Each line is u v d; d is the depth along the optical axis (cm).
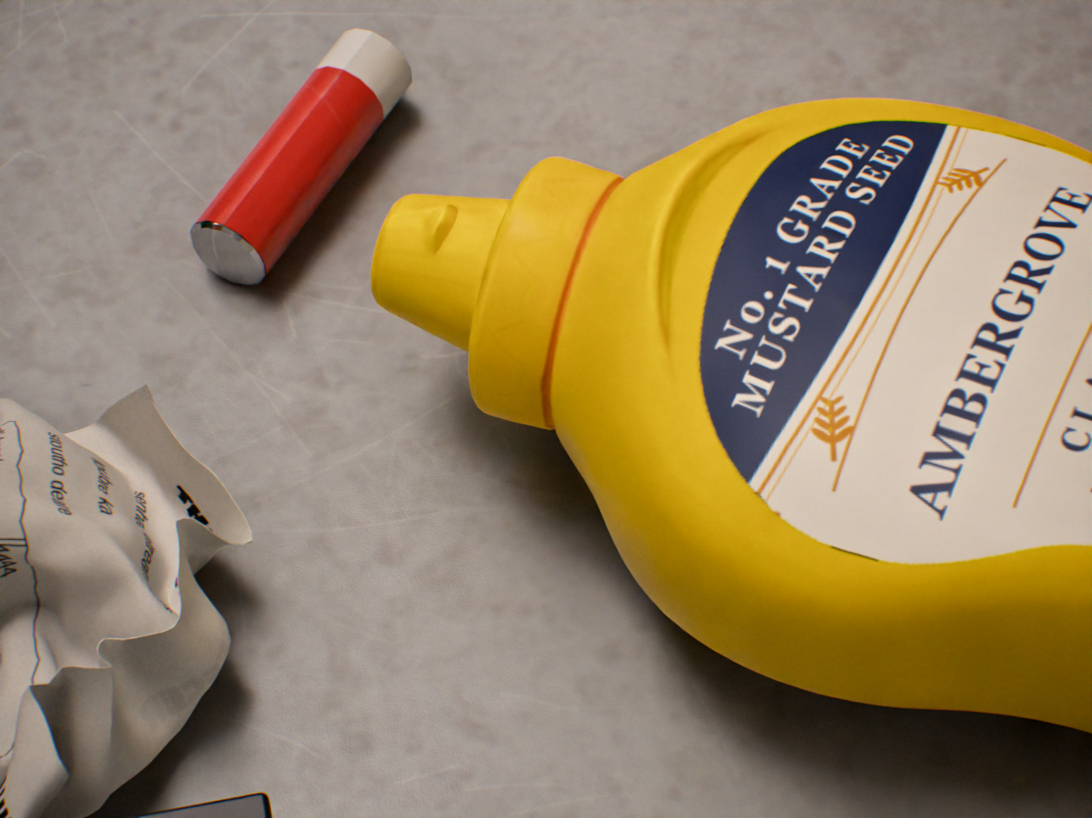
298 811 43.7
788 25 52.6
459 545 46.4
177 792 44.0
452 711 44.7
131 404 46.1
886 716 44.4
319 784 44.0
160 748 43.6
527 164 50.9
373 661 45.2
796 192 43.4
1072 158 44.5
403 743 44.4
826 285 42.4
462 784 43.9
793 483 41.1
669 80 51.9
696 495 41.3
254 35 52.8
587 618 45.6
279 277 49.6
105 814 43.8
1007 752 44.0
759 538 41.0
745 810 43.6
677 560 41.9
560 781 43.9
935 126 45.0
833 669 41.9
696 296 42.3
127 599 44.2
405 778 44.0
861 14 52.7
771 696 44.7
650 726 44.4
